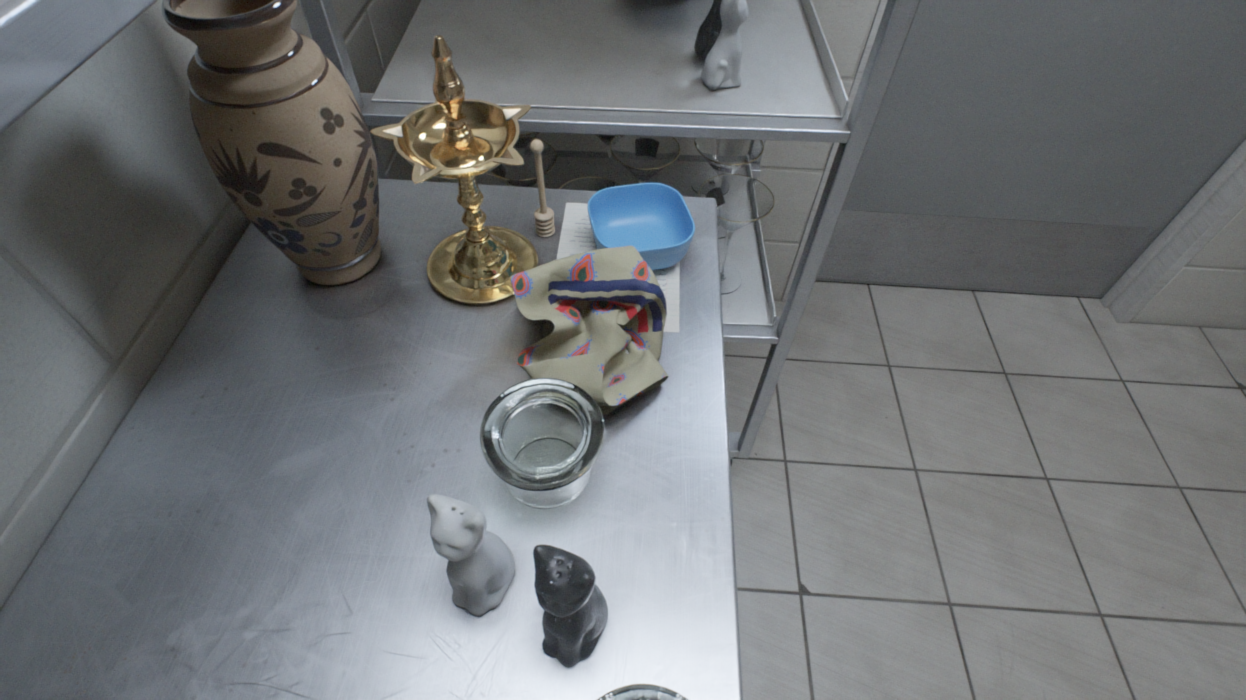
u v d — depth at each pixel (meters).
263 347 0.572
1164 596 1.303
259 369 0.557
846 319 1.758
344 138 0.510
